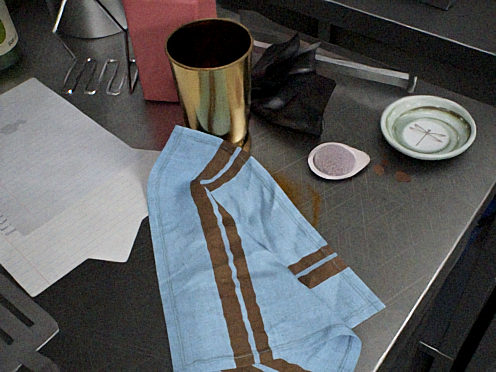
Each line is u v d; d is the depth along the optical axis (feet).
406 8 2.568
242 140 2.024
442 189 1.924
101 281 1.757
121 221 1.891
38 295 1.735
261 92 2.212
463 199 1.895
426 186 1.935
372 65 2.258
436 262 1.750
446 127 2.058
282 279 1.693
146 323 1.663
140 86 2.312
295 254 1.780
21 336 1.642
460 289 4.414
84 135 2.144
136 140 2.125
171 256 1.793
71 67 2.384
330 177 1.954
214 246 1.769
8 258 1.820
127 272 1.773
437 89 2.230
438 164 1.993
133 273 1.770
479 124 2.104
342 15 2.643
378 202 1.901
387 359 1.615
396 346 1.653
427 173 1.970
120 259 1.801
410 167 1.990
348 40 5.400
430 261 1.753
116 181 1.998
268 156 2.049
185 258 1.774
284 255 1.780
